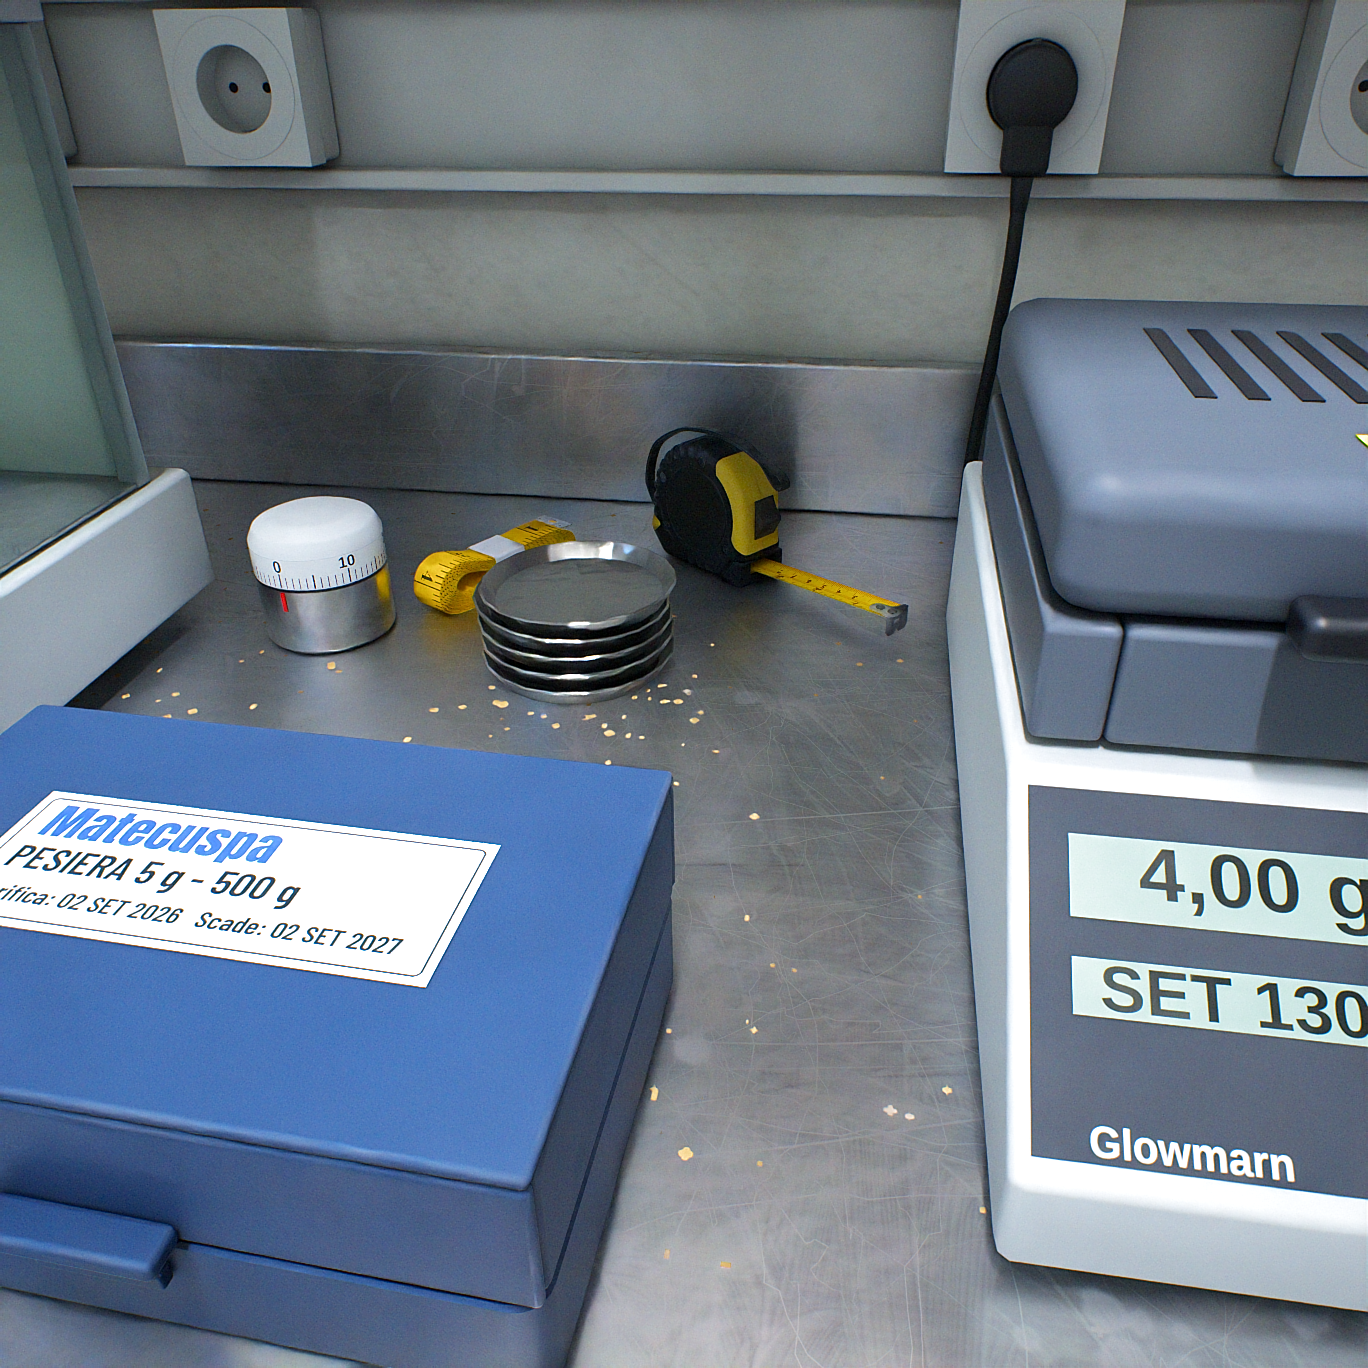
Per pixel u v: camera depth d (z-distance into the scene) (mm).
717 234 632
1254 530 268
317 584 520
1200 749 302
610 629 483
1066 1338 261
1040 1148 257
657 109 593
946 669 524
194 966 256
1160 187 559
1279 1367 255
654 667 524
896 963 363
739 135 594
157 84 627
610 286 656
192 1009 245
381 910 271
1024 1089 264
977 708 384
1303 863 282
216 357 698
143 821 301
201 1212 235
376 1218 223
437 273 668
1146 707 296
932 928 377
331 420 707
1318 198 551
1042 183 566
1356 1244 247
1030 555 328
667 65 582
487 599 499
